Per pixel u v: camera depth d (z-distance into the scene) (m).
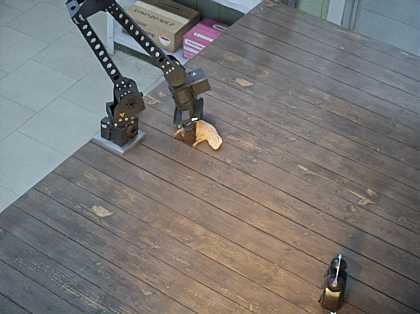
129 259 2.393
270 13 3.410
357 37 3.307
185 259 2.402
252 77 3.076
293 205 2.587
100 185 2.614
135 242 2.443
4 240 2.426
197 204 2.571
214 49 3.200
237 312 2.269
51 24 4.669
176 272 2.365
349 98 3.007
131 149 2.748
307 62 3.163
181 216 2.530
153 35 4.312
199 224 2.508
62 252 2.401
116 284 2.323
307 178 2.681
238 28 3.317
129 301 2.281
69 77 4.310
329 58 3.190
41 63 4.390
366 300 2.320
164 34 4.268
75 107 4.128
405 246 2.479
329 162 2.744
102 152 2.730
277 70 3.116
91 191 2.593
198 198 2.591
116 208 2.543
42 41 4.541
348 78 3.098
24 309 2.245
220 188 2.629
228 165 2.711
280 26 3.341
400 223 2.549
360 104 2.984
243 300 2.301
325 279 2.265
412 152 2.800
